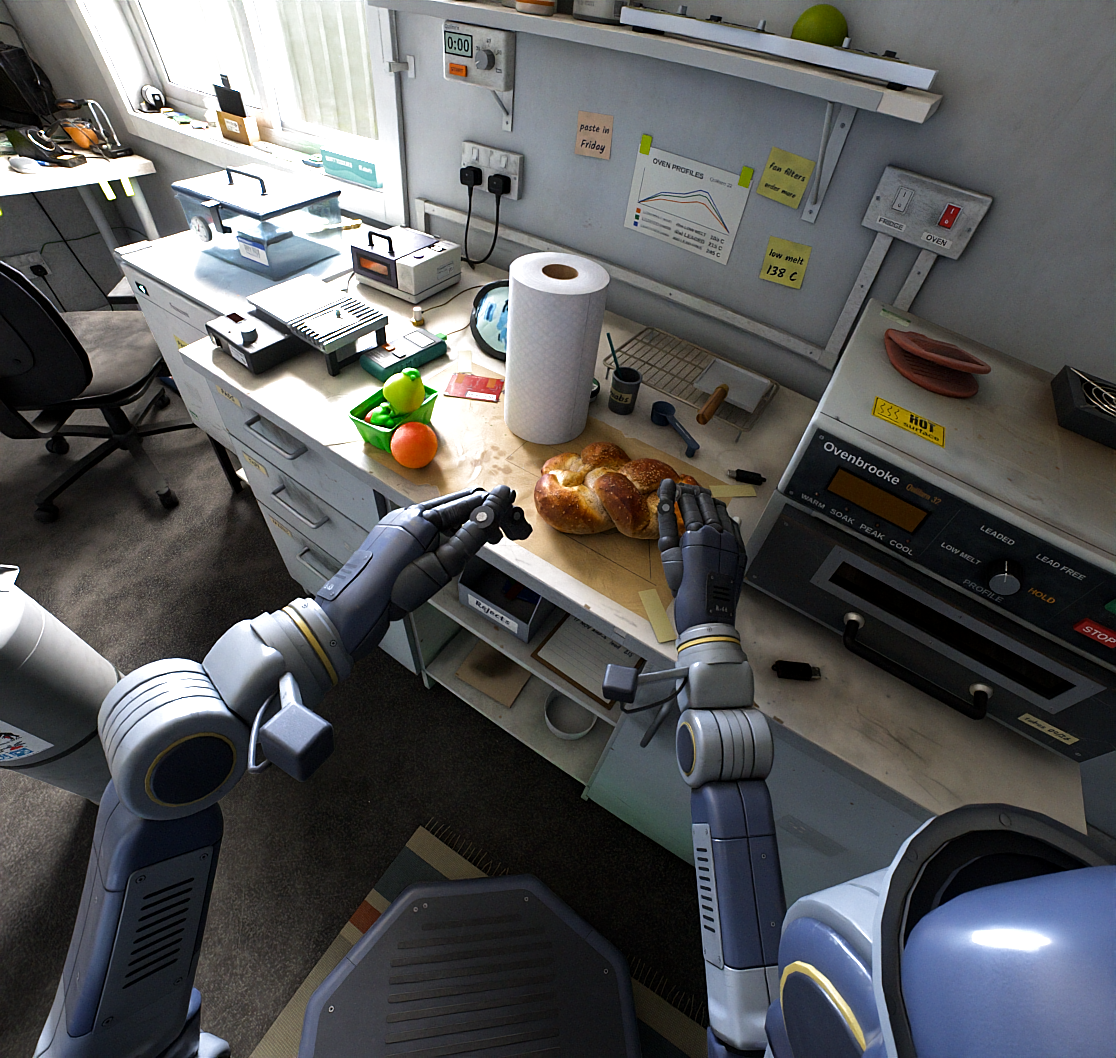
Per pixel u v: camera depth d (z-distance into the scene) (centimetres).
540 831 112.1
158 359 140.8
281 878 99.3
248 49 130.5
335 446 73.4
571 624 98.0
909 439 47.3
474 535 35.5
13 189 140.4
